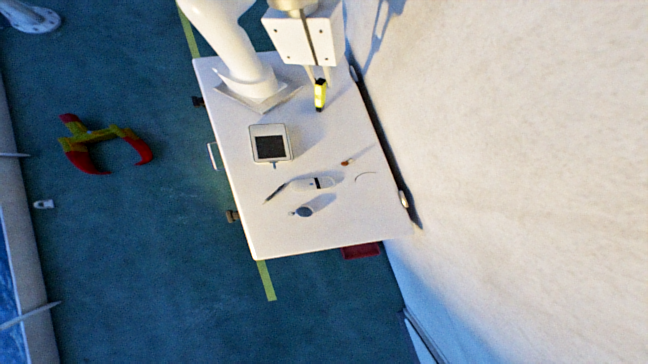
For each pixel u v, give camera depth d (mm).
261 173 511
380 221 512
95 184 1057
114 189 1058
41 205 1031
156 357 974
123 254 1022
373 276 1073
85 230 1027
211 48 1182
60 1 1169
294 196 508
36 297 949
